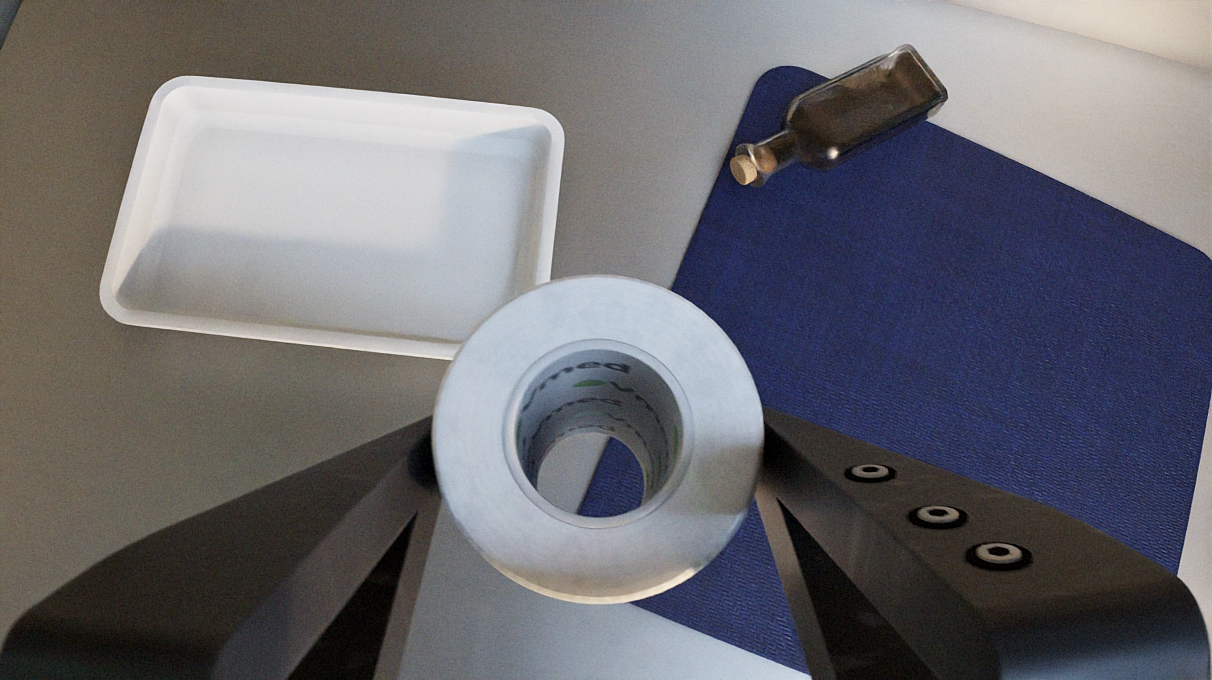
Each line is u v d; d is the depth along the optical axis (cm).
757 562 45.3
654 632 44.1
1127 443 48.9
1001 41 56.7
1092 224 52.9
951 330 50.0
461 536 44.7
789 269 50.3
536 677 43.0
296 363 46.6
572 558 12.0
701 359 12.7
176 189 48.5
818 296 49.9
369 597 11.8
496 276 48.5
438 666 42.8
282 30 52.5
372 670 11.0
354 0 53.5
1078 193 53.5
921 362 49.3
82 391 45.2
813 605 11.6
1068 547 8.2
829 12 56.1
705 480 12.3
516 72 52.8
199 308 46.7
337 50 52.4
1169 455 48.9
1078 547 8.1
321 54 52.2
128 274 45.5
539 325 12.8
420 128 50.0
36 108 49.8
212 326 44.0
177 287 46.9
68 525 43.1
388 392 46.6
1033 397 49.2
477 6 54.0
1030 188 53.3
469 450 12.3
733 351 12.7
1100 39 57.6
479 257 48.8
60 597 7.6
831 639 11.2
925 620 8.2
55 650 7.0
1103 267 52.1
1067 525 8.7
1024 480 47.7
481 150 50.6
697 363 12.7
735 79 53.9
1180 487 48.3
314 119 49.8
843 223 51.4
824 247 50.9
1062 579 7.6
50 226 47.7
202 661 7.0
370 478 11.2
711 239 50.4
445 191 49.8
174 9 52.4
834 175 52.3
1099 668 6.8
